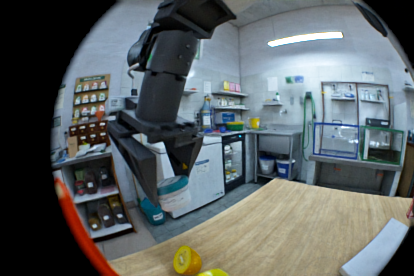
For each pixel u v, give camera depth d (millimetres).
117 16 846
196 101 2284
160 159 1318
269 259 195
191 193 1613
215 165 1874
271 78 2572
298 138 2450
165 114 150
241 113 3154
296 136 2241
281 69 2421
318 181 2298
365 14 70
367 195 327
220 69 2593
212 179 1853
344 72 1708
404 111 875
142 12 1142
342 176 2003
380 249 115
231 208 367
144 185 150
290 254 199
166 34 111
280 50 2337
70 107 759
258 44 2592
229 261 194
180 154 204
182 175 199
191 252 166
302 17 1848
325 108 2057
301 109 2329
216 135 2023
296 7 1778
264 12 2117
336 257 162
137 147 127
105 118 1224
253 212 347
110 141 1295
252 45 2684
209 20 133
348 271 111
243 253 214
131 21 1083
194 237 251
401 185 1102
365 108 1608
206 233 267
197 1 93
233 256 207
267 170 2400
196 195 1670
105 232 816
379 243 130
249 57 2794
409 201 193
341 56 1667
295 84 2307
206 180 1777
